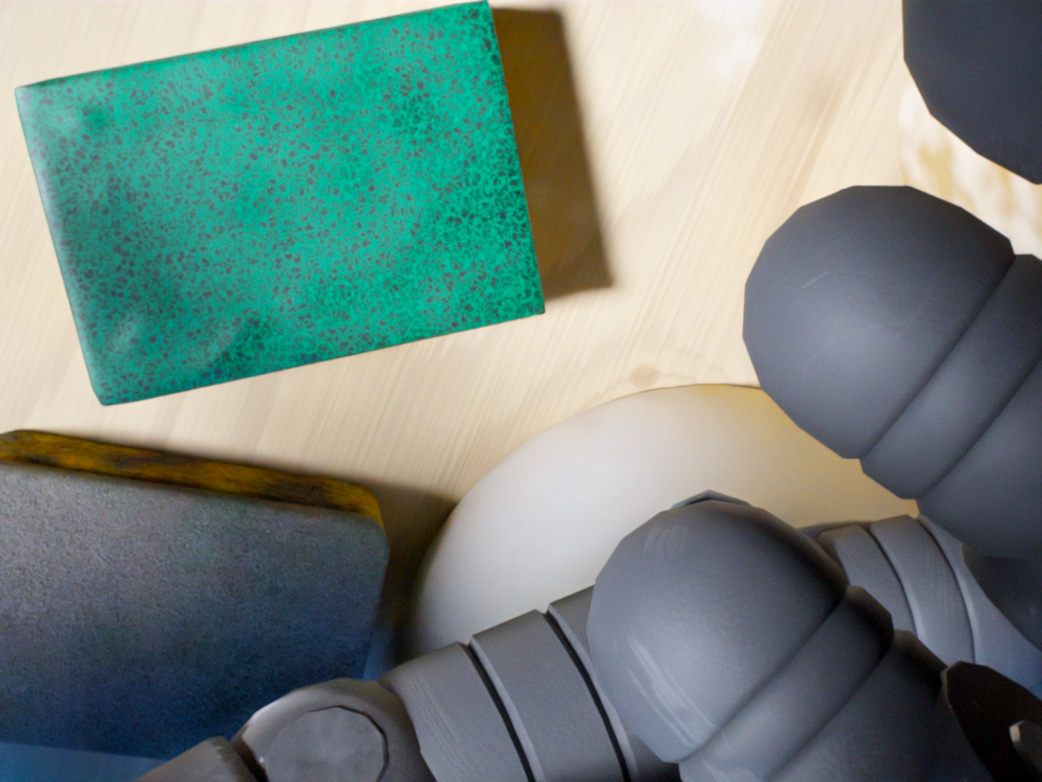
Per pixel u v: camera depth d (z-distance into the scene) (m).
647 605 0.103
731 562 0.103
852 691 0.100
